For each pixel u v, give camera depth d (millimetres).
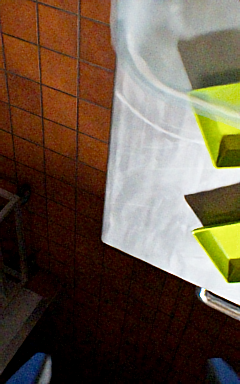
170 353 2700
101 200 2114
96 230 2277
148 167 541
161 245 620
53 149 2046
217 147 462
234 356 2410
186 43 422
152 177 548
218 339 2380
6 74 1889
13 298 2565
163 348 2701
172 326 2506
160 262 644
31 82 1852
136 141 524
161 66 449
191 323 2403
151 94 475
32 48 1740
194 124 473
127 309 2613
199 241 550
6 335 2484
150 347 2765
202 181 516
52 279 2714
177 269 636
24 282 2621
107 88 1694
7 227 2658
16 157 2206
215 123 452
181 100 463
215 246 558
